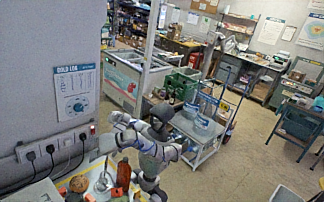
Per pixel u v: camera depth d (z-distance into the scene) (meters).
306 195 2.381
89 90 1.070
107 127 2.867
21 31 0.743
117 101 3.308
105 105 3.373
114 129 1.032
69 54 0.911
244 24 4.953
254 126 3.602
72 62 0.939
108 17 4.413
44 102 0.933
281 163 2.821
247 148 2.993
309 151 3.203
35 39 0.787
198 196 2.113
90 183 1.072
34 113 0.923
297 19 4.186
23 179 1.045
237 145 3.016
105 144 0.762
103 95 3.661
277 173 2.628
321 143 3.482
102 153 0.752
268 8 4.507
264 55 4.772
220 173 2.455
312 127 3.004
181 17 6.211
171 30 5.498
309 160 2.994
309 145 2.734
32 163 0.974
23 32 0.749
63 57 0.898
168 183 2.194
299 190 2.431
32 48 0.795
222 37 4.095
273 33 4.555
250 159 2.783
